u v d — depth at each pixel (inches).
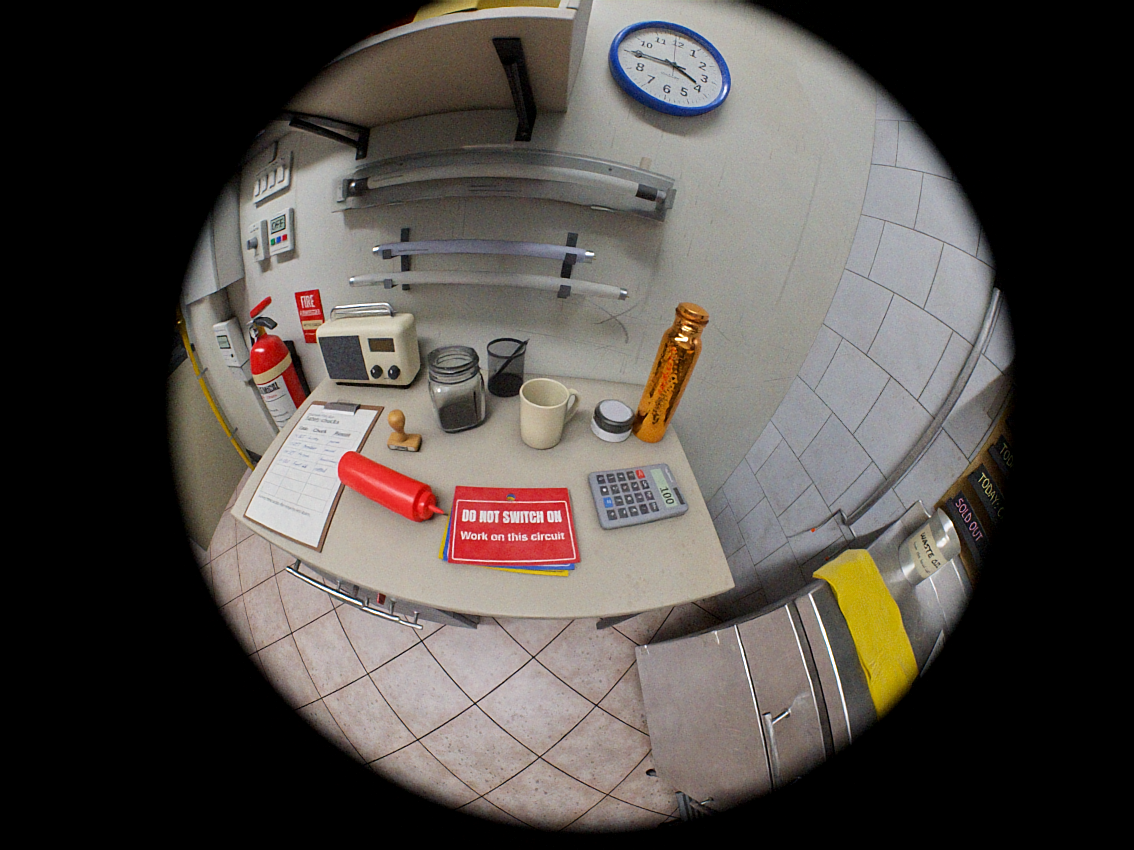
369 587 7.86
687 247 19.25
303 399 19.66
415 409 18.11
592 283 18.36
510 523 12.94
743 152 13.42
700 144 13.40
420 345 21.89
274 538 6.36
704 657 13.74
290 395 17.17
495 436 18.05
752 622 11.11
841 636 5.48
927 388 10.78
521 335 22.92
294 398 17.87
